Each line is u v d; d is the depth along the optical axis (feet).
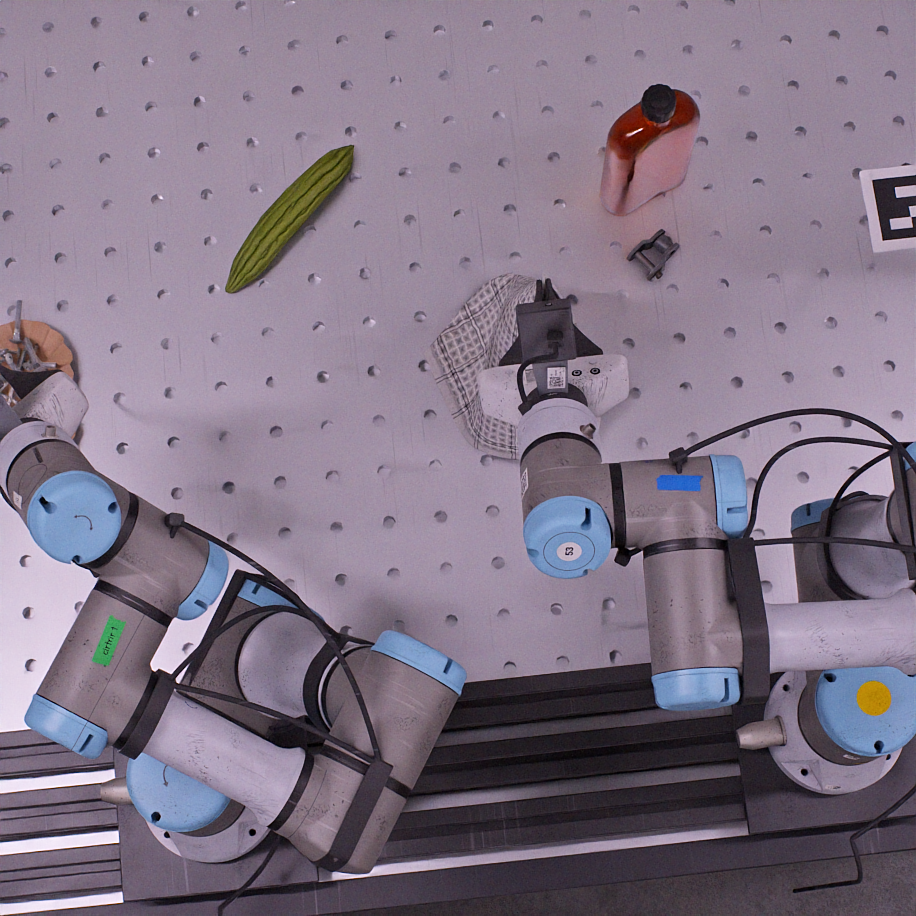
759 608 4.576
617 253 6.481
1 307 6.472
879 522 5.041
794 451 6.310
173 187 6.564
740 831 6.024
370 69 6.654
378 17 6.700
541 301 4.884
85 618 4.611
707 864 6.012
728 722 5.974
